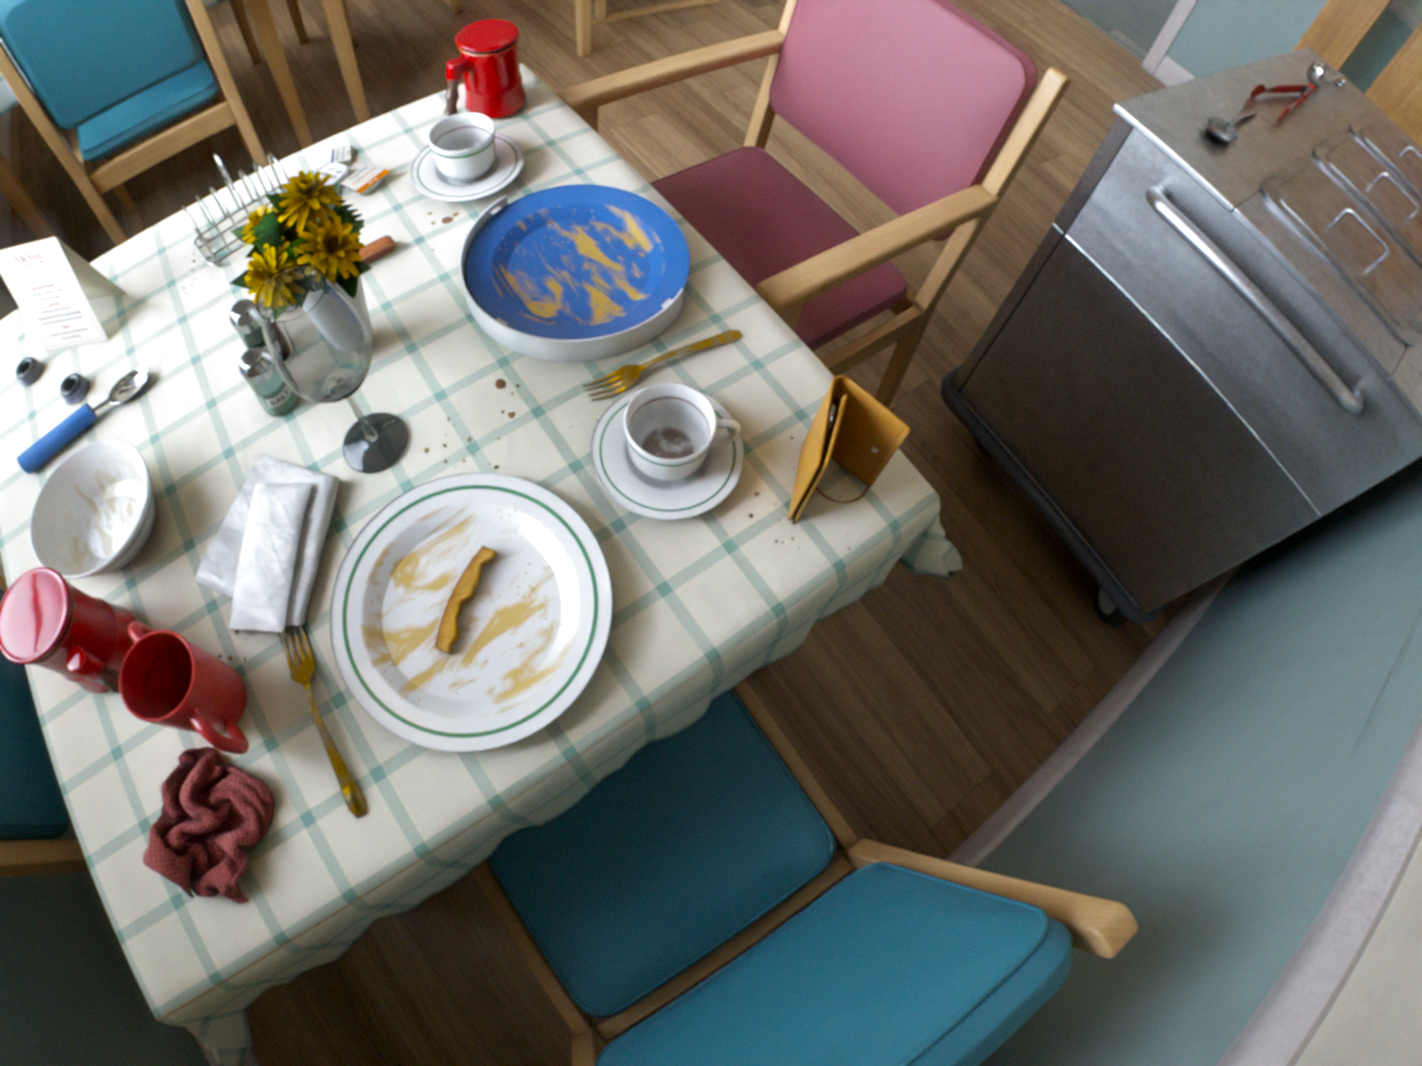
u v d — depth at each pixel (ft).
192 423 2.180
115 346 2.275
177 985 1.497
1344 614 2.701
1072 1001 1.955
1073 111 7.808
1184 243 2.879
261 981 1.711
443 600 2.023
